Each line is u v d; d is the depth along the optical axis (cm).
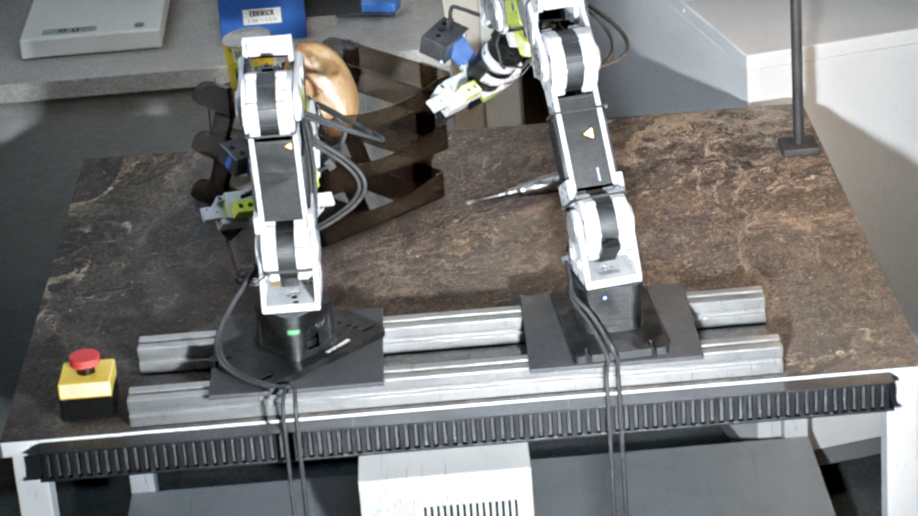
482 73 355.7
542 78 324.2
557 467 423.8
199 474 476.1
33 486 317.6
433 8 462.3
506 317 331.0
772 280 346.4
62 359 335.8
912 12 428.6
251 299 350.6
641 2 465.5
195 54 445.3
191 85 439.2
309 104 333.4
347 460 477.9
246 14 447.8
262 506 417.0
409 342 331.0
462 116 510.5
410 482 369.5
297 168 312.1
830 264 350.3
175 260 365.1
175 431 314.8
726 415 316.3
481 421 314.5
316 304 317.4
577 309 317.9
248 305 348.7
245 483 471.7
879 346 325.2
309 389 313.5
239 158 344.2
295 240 315.9
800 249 355.8
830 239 358.5
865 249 354.5
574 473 421.5
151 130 444.0
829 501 407.7
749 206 371.7
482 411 315.1
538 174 388.6
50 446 312.9
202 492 422.8
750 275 348.4
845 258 352.0
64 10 461.5
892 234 433.3
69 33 448.4
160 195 389.5
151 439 313.1
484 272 354.7
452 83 357.2
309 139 316.5
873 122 424.3
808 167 384.8
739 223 365.9
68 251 370.6
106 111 441.8
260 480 472.4
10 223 448.1
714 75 430.7
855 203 428.8
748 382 318.2
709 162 389.1
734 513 405.8
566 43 322.1
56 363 334.7
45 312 350.5
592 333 321.1
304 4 451.4
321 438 313.6
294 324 316.7
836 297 340.0
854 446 446.6
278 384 311.6
